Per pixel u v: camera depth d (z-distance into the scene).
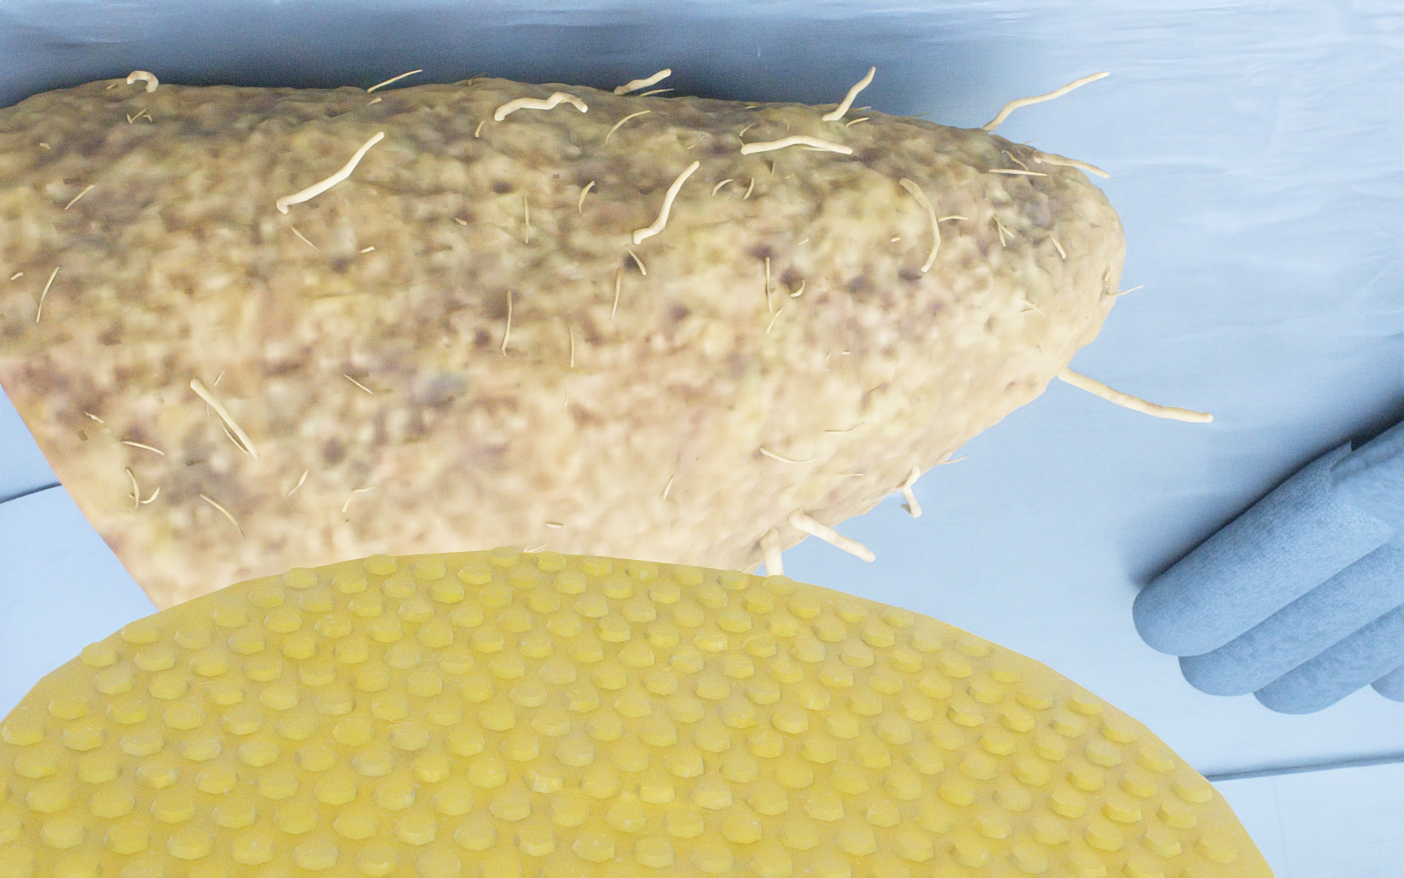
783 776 0.163
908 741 0.171
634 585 0.192
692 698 0.174
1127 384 0.362
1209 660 0.446
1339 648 0.447
